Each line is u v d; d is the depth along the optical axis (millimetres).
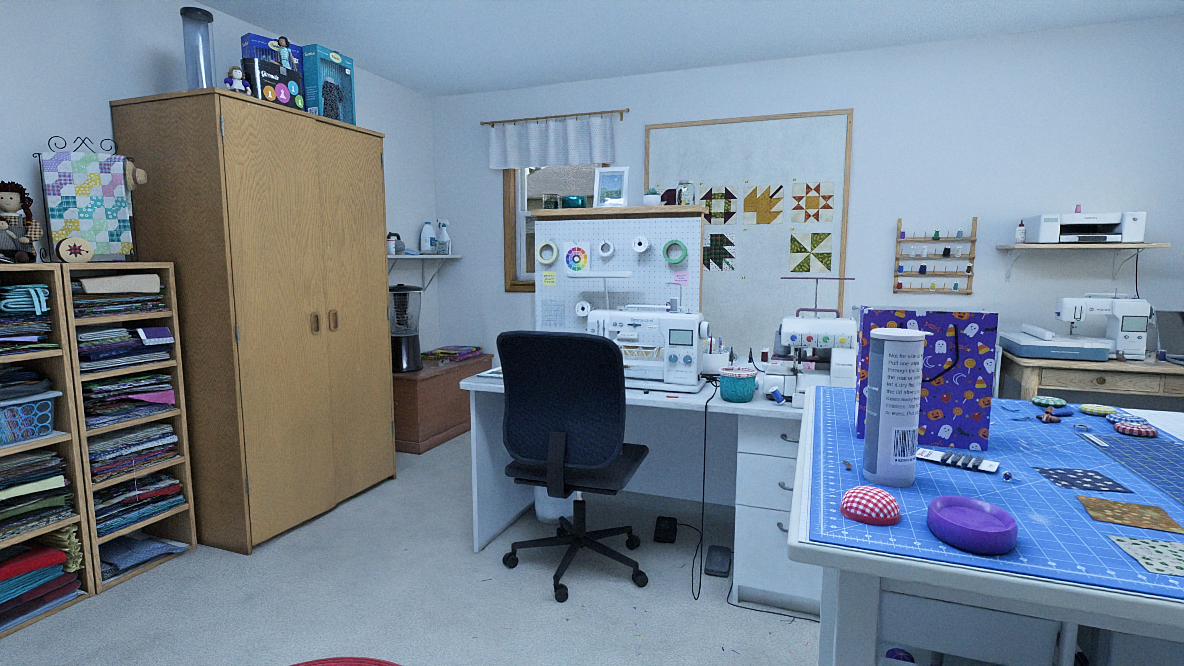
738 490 2128
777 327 3865
